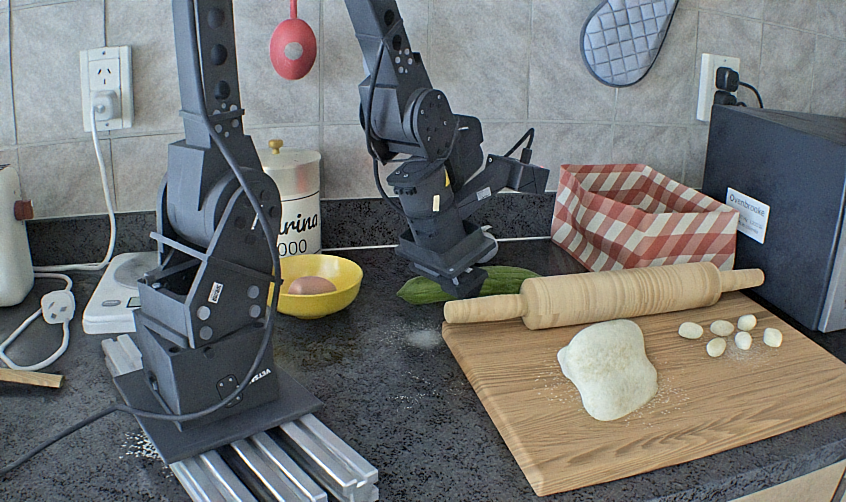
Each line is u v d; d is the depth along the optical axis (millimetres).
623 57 908
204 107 428
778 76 1041
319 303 690
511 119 958
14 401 528
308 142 898
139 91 812
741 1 972
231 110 454
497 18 896
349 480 434
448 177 729
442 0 869
